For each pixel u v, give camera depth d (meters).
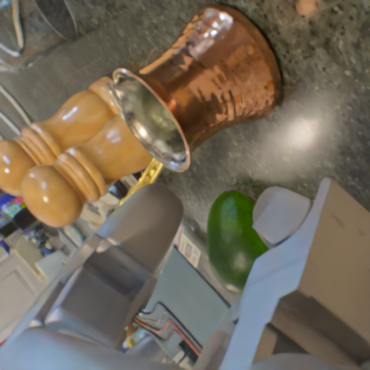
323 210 0.115
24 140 0.452
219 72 0.279
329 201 0.118
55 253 1.566
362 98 0.264
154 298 0.977
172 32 0.358
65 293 0.147
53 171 0.402
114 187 0.579
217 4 0.294
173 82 0.271
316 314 0.103
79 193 0.410
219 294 0.663
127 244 0.173
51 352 0.098
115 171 0.426
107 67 0.476
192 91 0.274
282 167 0.361
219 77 0.280
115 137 0.424
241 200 0.422
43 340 0.106
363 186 0.308
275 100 0.302
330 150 0.310
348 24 0.242
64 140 0.460
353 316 0.105
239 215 0.415
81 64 0.519
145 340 1.293
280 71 0.298
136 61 0.426
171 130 0.318
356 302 0.107
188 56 0.280
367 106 0.265
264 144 0.360
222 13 0.286
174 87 0.270
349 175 0.311
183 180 0.512
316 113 0.298
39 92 0.689
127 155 0.426
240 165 0.405
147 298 1.047
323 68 0.271
